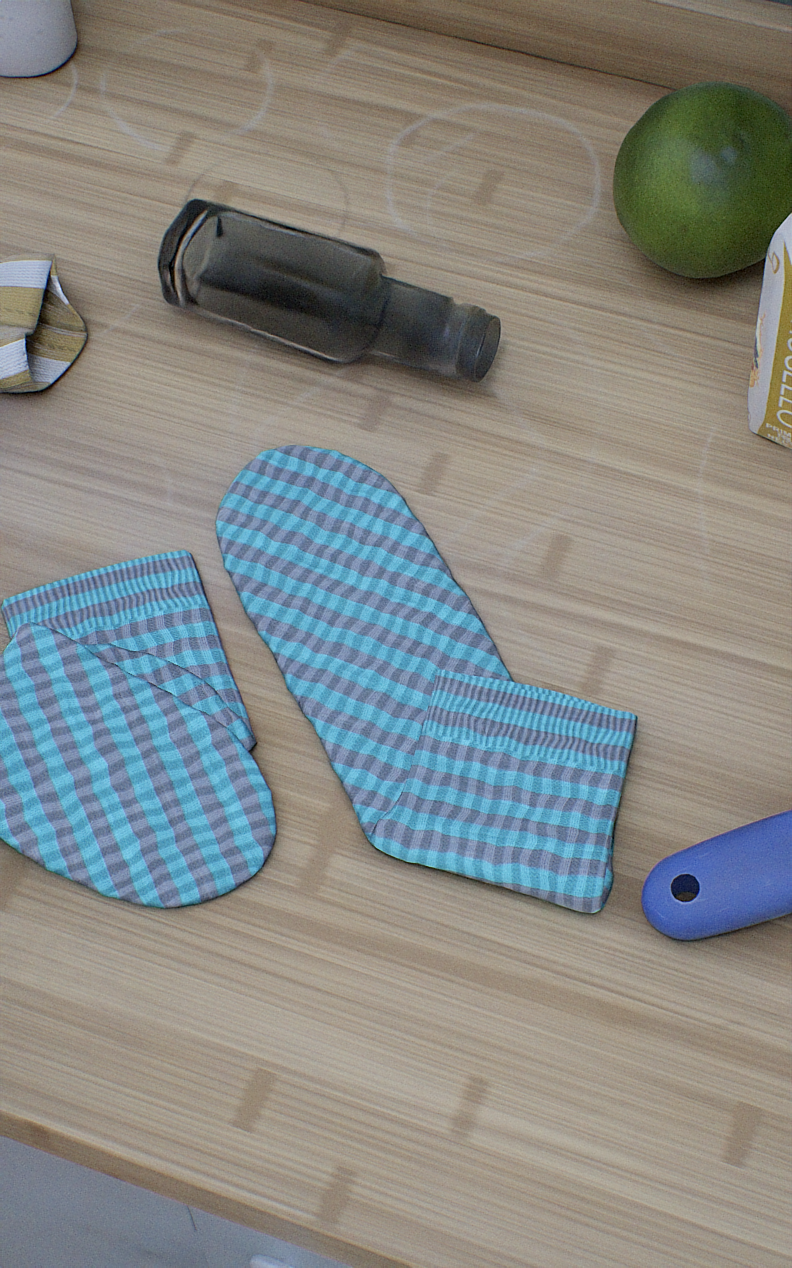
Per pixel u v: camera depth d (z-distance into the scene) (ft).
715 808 2.348
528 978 2.246
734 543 2.539
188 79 2.996
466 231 2.824
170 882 2.301
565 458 2.615
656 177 2.596
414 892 2.304
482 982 2.245
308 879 2.316
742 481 2.588
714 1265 2.077
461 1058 2.200
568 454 2.618
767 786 2.360
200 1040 2.219
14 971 2.268
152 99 2.977
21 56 2.964
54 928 2.294
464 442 2.633
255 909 2.299
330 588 2.503
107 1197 2.430
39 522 2.587
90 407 2.681
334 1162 2.144
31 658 2.394
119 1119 2.176
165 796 2.346
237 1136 2.162
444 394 2.675
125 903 2.307
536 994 2.236
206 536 2.568
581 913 2.284
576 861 2.264
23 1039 2.226
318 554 2.530
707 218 2.586
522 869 2.263
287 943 2.276
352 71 2.995
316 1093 2.184
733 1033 2.205
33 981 2.261
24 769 2.347
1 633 2.501
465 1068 2.194
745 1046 2.197
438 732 2.377
